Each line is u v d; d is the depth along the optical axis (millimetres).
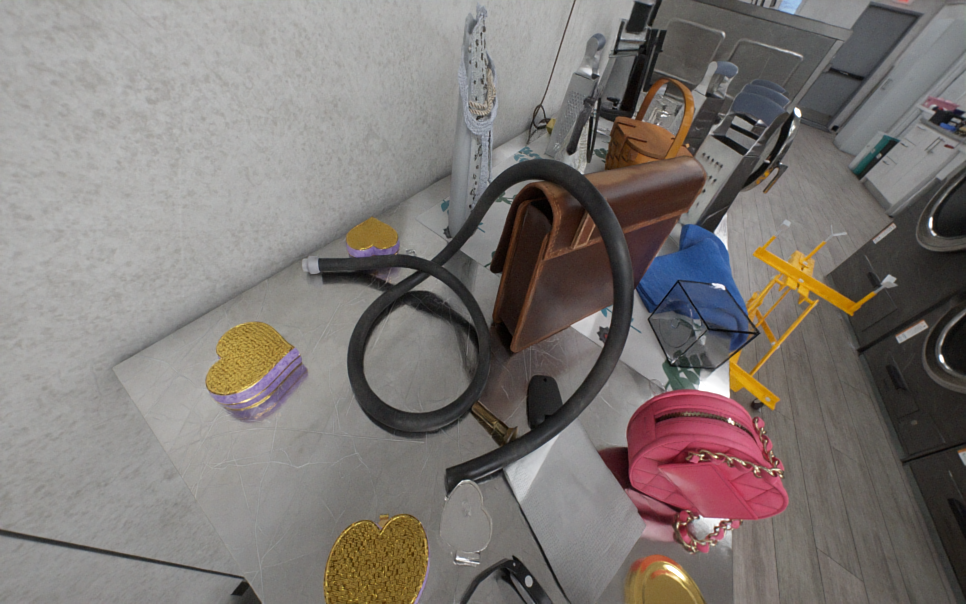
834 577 1191
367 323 349
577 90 684
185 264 304
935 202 2061
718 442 215
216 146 284
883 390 1840
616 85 1208
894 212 4091
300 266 402
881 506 1417
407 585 205
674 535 278
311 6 300
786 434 1578
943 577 1265
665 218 362
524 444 275
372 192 478
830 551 1250
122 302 275
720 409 231
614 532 267
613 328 245
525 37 666
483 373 331
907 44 6550
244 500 240
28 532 290
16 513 276
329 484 256
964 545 1260
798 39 1412
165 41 229
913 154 4215
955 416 1480
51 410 266
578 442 306
